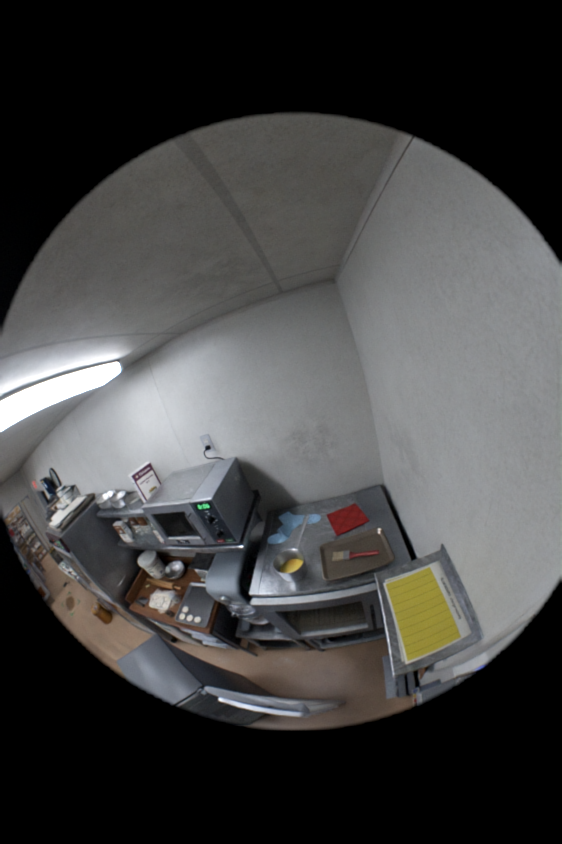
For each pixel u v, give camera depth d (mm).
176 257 383
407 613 373
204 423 1346
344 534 1099
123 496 1399
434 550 585
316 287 1068
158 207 186
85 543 1140
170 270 430
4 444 474
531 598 94
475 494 330
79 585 2075
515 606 125
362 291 706
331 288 1068
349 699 682
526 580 128
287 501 1495
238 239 417
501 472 242
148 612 1174
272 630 1279
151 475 1361
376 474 1399
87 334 470
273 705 352
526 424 175
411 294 389
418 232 247
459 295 239
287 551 996
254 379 1247
